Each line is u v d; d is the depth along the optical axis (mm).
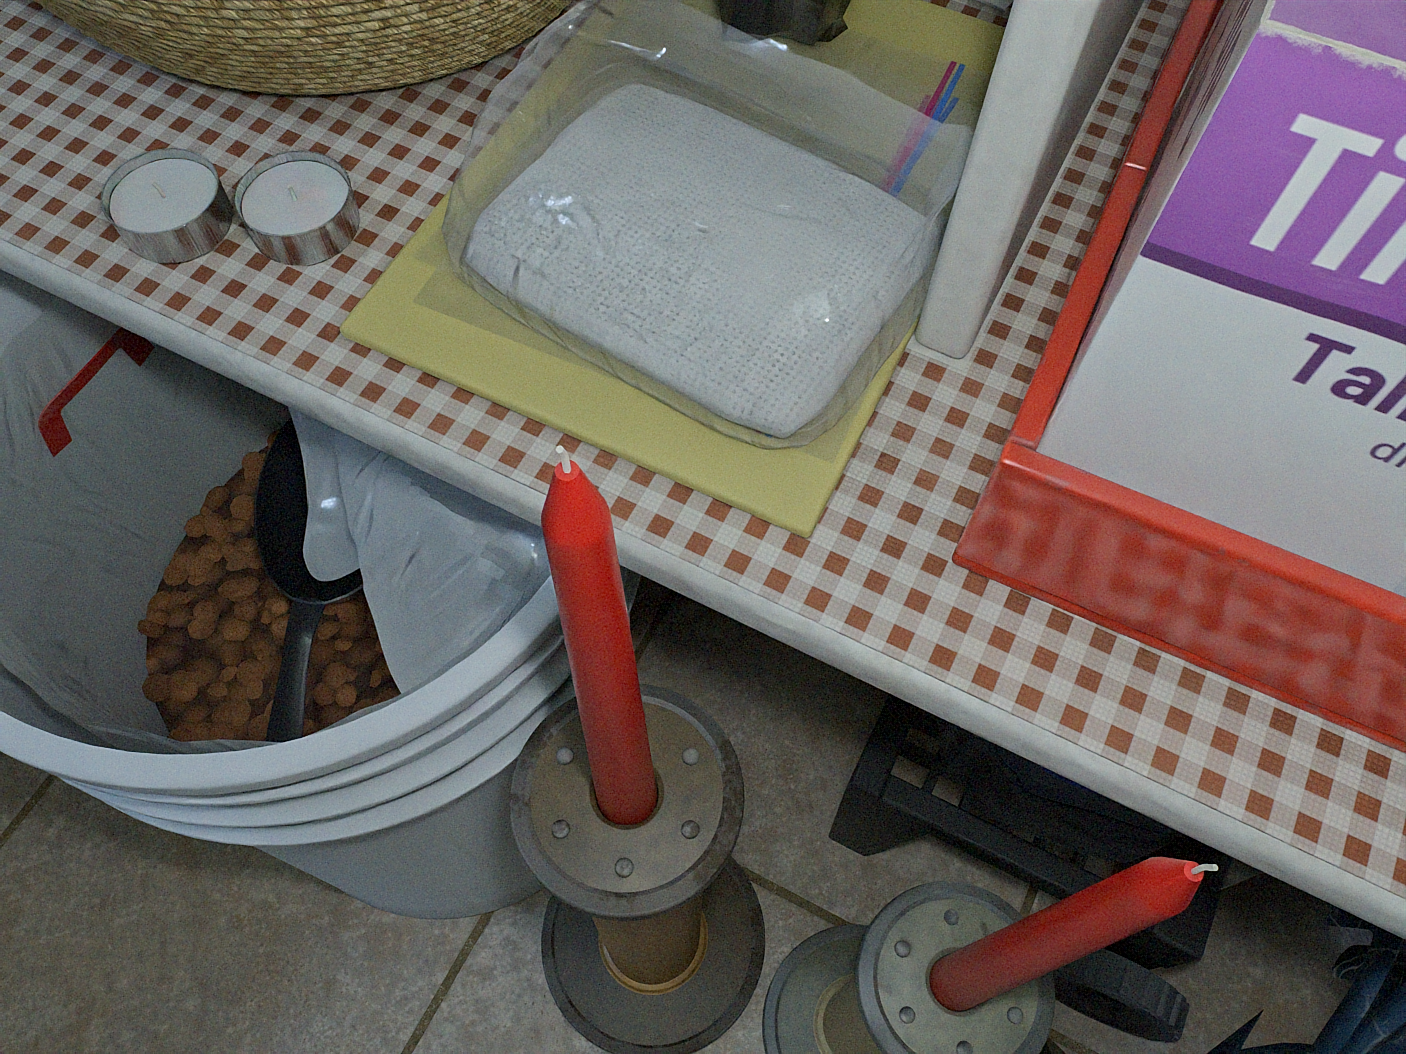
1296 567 269
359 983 744
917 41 431
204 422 605
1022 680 318
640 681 844
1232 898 777
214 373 588
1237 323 236
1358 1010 458
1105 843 596
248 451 647
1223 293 231
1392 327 221
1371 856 297
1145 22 447
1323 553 283
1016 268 387
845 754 820
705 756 411
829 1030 681
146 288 378
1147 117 338
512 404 353
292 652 538
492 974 748
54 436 514
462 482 358
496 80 426
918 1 442
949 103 413
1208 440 269
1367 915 302
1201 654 313
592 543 214
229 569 617
